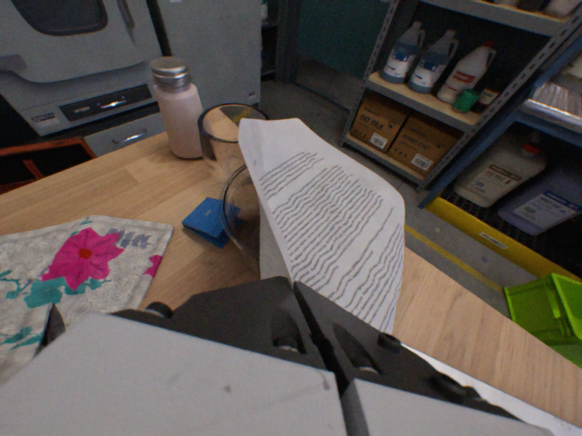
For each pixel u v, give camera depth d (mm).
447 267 1224
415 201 1511
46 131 985
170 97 230
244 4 1283
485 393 162
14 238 203
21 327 133
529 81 1155
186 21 1123
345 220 165
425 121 1360
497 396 162
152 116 1290
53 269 171
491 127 1171
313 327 62
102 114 1100
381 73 1457
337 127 1971
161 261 209
